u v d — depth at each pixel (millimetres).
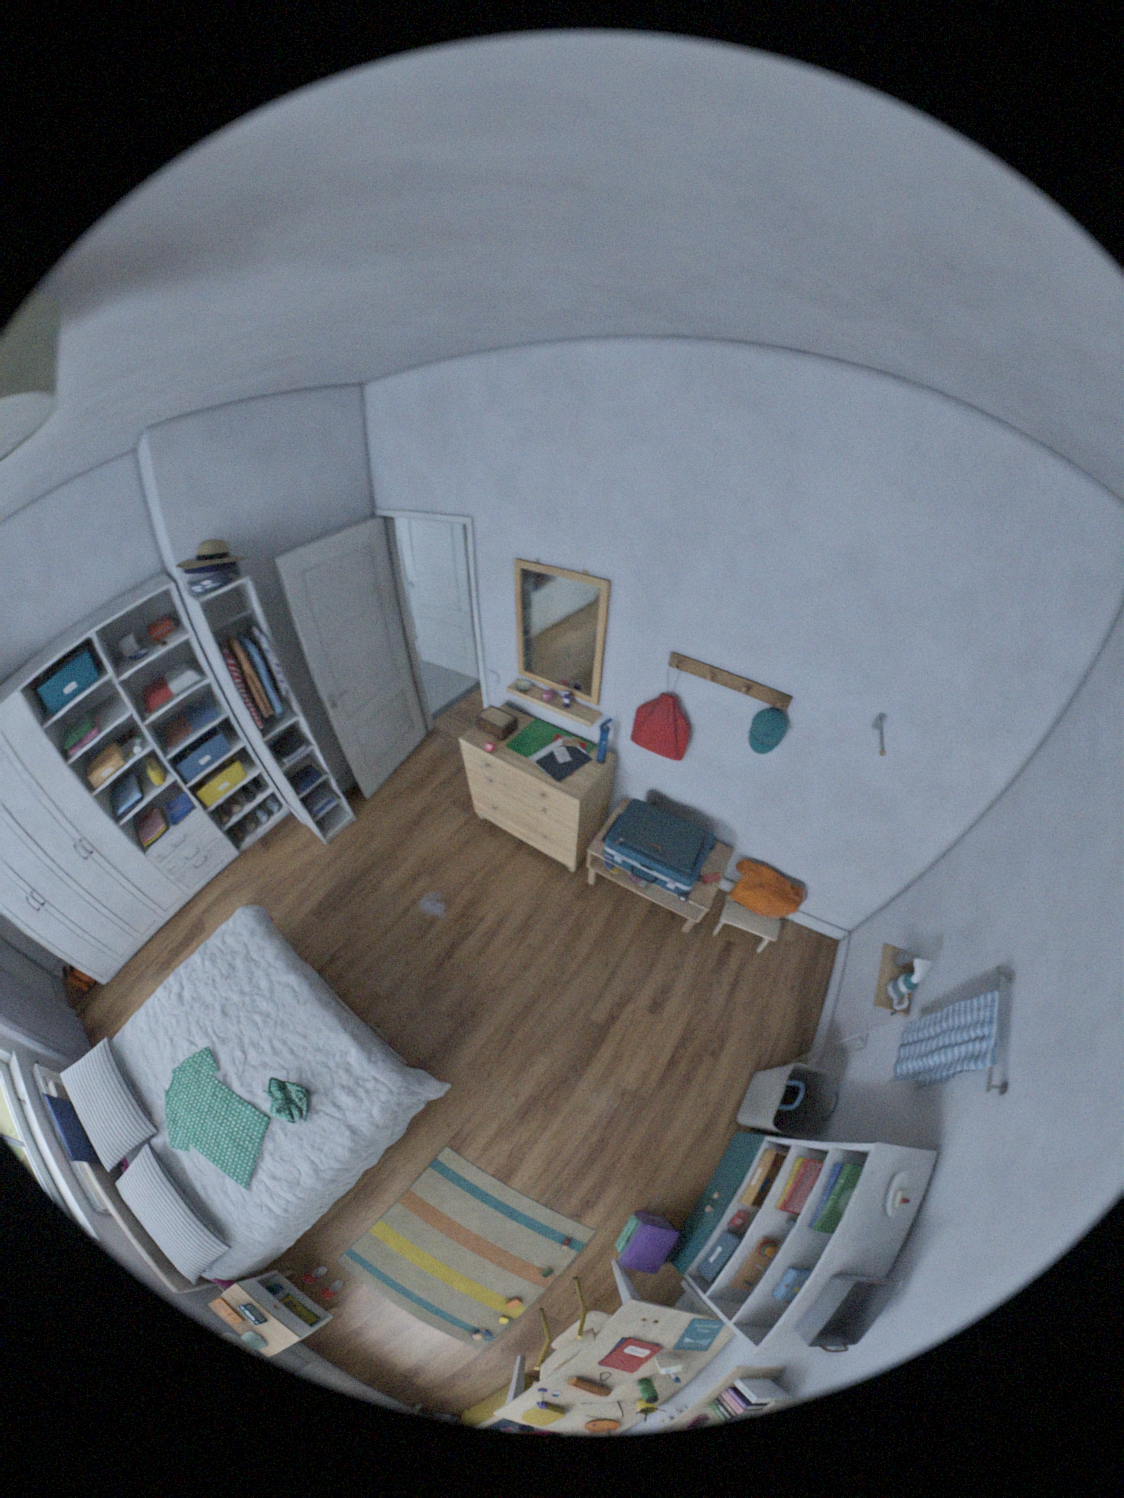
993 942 947
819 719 1685
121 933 1487
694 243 375
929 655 1253
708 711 1995
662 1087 1716
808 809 1982
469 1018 1969
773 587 1483
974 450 759
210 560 1375
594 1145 1453
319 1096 1098
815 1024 1940
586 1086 1719
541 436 1573
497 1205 1131
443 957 2240
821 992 2102
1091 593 691
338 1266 575
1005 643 1029
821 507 1204
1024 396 391
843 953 2200
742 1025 1984
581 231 370
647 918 2549
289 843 2698
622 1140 1478
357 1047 1325
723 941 2423
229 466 1396
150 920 1743
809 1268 395
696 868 2078
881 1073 1114
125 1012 1260
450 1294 610
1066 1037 380
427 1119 1472
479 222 317
